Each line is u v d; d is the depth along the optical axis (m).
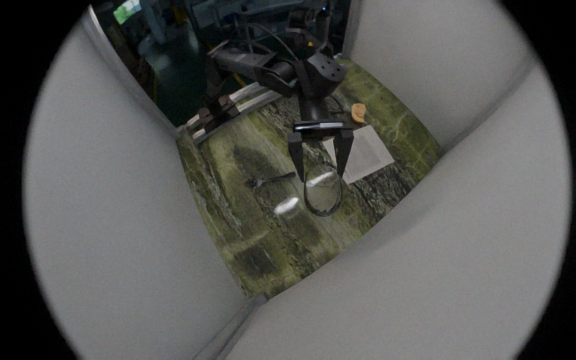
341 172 0.357
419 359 0.056
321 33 0.610
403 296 0.147
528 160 0.067
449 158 0.538
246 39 1.829
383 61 0.753
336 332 0.164
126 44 1.783
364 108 0.739
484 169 0.197
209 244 0.574
